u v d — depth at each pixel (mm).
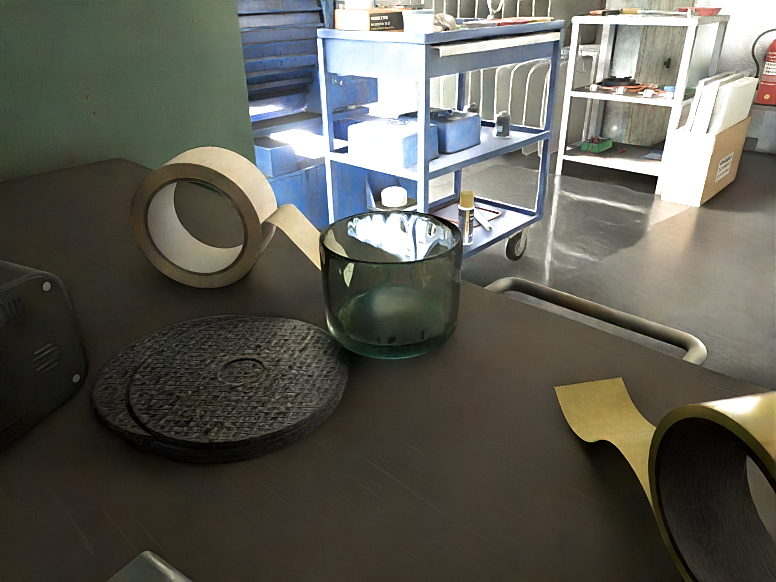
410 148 1847
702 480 219
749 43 3743
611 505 239
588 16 3138
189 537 229
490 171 3595
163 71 781
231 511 240
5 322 267
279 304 397
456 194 2611
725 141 2947
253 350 327
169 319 381
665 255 2442
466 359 335
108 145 758
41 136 698
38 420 290
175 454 262
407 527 231
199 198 604
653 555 218
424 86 1609
